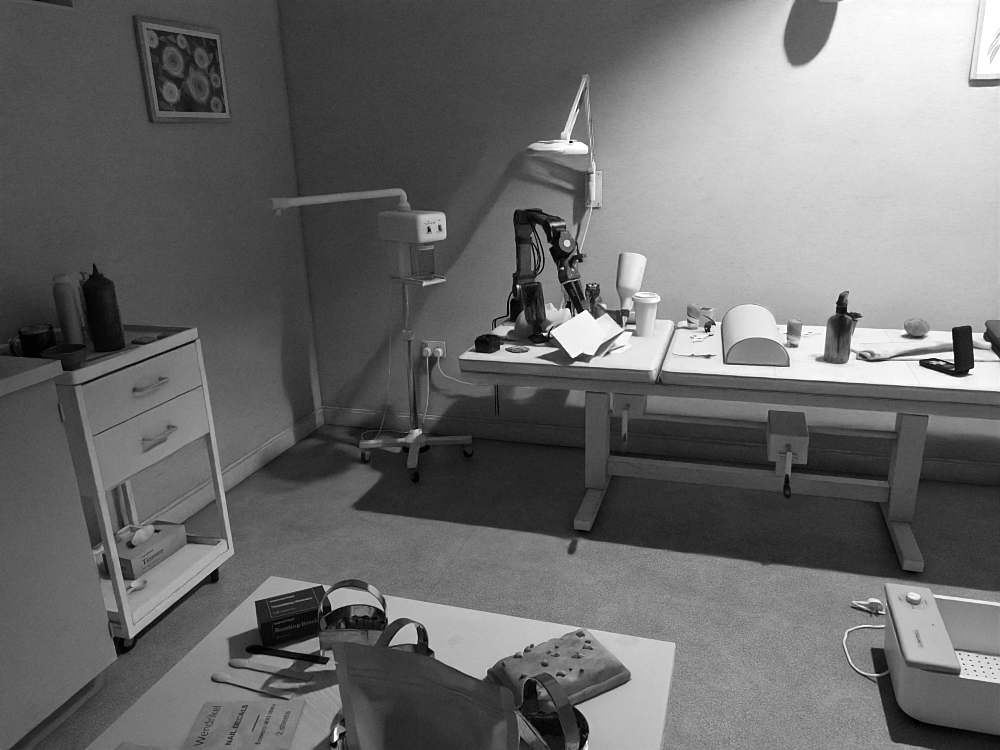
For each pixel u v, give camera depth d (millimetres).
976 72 2488
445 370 3458
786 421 2504
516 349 2552
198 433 2238
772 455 2429
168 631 2166
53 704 1720
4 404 1559
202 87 2748
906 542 2401
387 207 3302
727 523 2661
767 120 2741
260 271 3184
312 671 859
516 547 2553
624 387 2439
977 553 2417
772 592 2255
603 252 3071
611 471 2812
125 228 2469
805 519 2669
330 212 3394
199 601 2306
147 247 2566
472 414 3484
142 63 2477
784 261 2869
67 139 2233
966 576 2297
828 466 3039
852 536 2547
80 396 1819
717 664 1958
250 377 3164
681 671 1938
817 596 2227
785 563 2403
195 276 2804
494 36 2945
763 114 2739
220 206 2913
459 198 3189
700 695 1852
